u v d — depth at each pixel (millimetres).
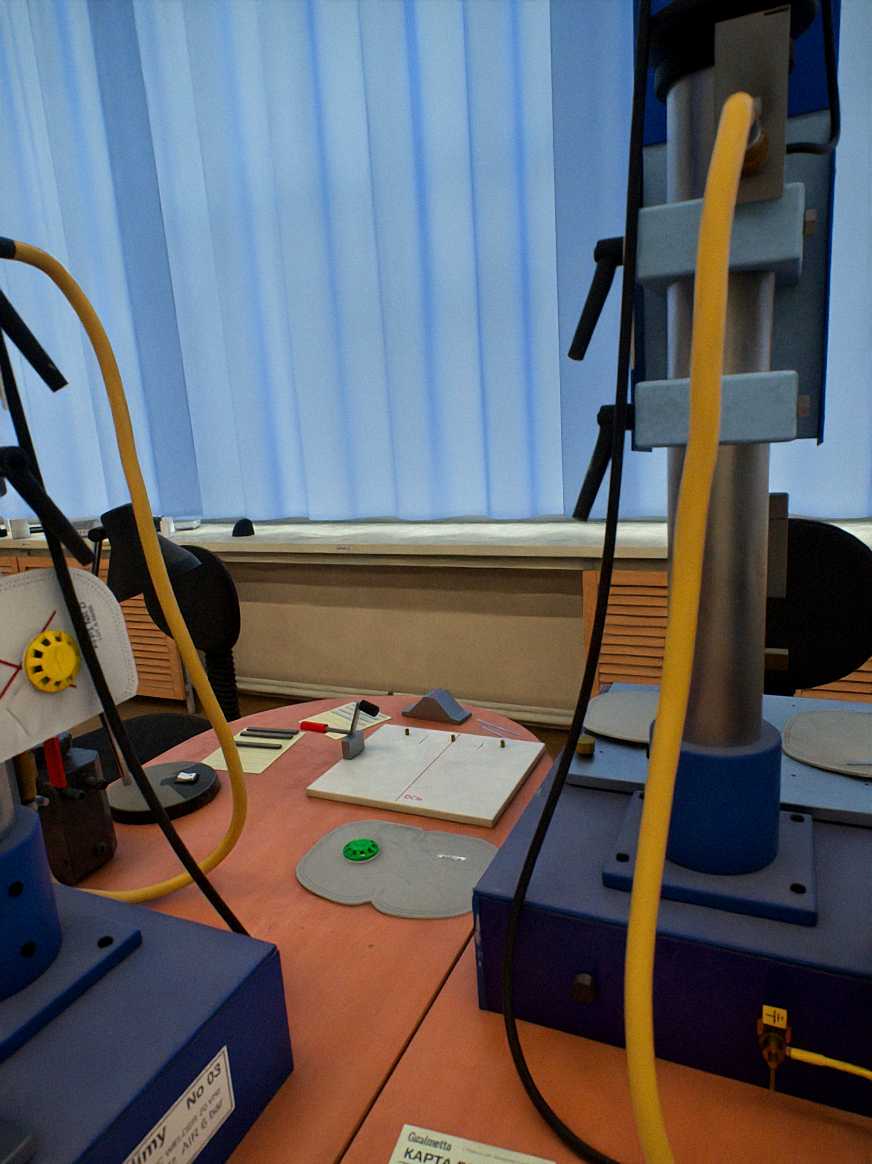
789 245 470
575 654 2874
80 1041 481
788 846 611
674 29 479
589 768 760
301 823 941
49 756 730
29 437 485
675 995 553
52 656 495
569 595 2831
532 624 2919
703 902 565
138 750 1986
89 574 540
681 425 519
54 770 732
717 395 357
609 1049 582
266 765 1106
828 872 597
